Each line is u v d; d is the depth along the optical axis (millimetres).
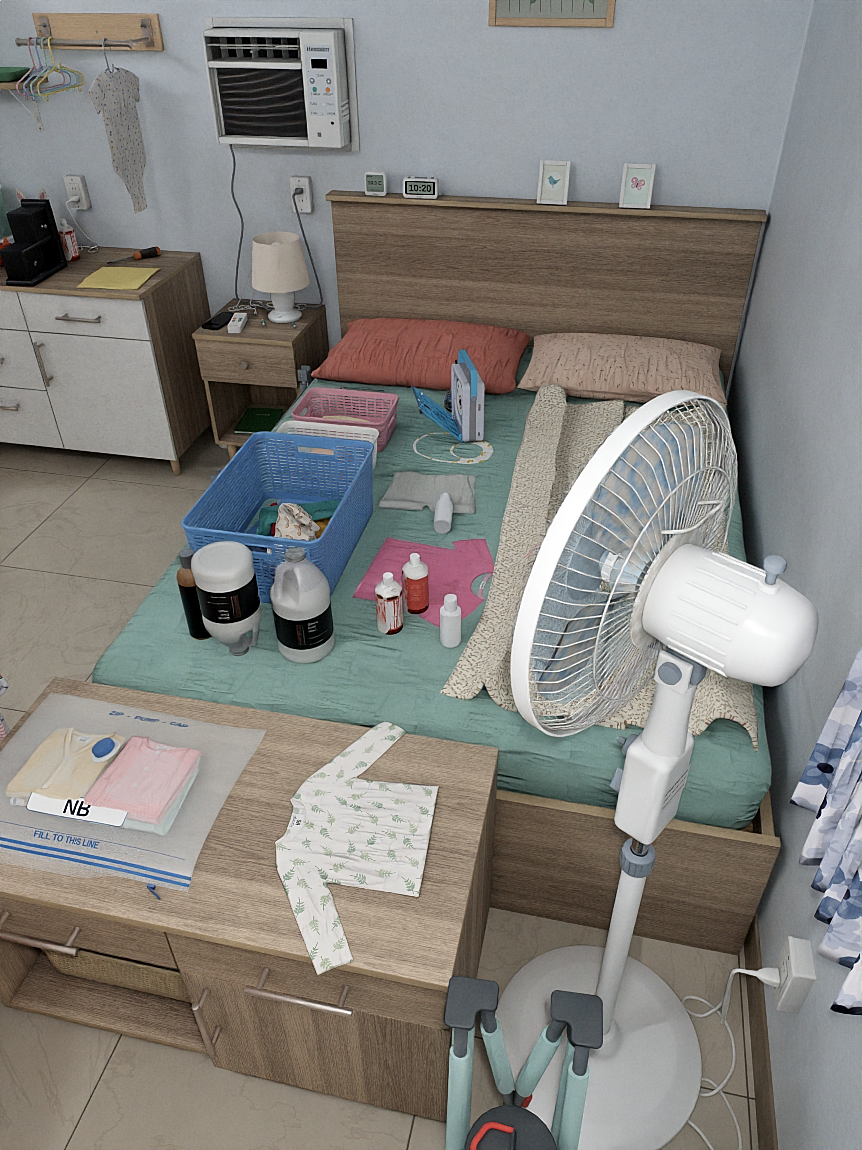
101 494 3313
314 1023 1392
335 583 2005
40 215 3021
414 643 1858
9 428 3395
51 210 3047
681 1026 1665
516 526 2196
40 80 2774
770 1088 1512
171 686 1778
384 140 2920
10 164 3259
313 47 2690
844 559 1483
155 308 3028
